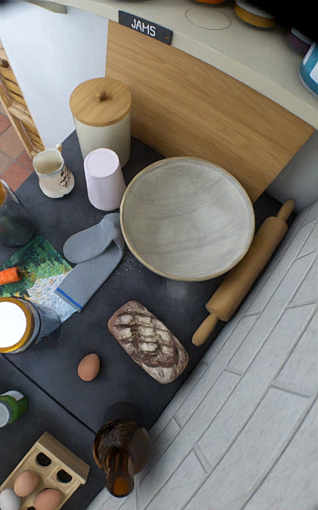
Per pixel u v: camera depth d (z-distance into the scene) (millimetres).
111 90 504
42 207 642
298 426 200
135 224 582
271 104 418
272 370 295
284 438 205
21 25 644
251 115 456
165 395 555
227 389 365
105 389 558
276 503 162
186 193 602
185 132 572
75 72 710
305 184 549
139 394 556
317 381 216
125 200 515
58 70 744
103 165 517
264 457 209
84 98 500
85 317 589
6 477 521
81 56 640
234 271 562
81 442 537
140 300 595
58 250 620
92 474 523
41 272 607
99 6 311
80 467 497
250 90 422
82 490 517
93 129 508
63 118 975
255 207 638
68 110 906
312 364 238
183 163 539
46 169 629
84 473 486
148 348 471
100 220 634
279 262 530
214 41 285
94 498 517
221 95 461
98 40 563
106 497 464
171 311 590
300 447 182
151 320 498
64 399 555
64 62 698
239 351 418
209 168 535
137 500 352
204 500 234
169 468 345
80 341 578
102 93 480
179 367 483
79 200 645
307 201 583
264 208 637
